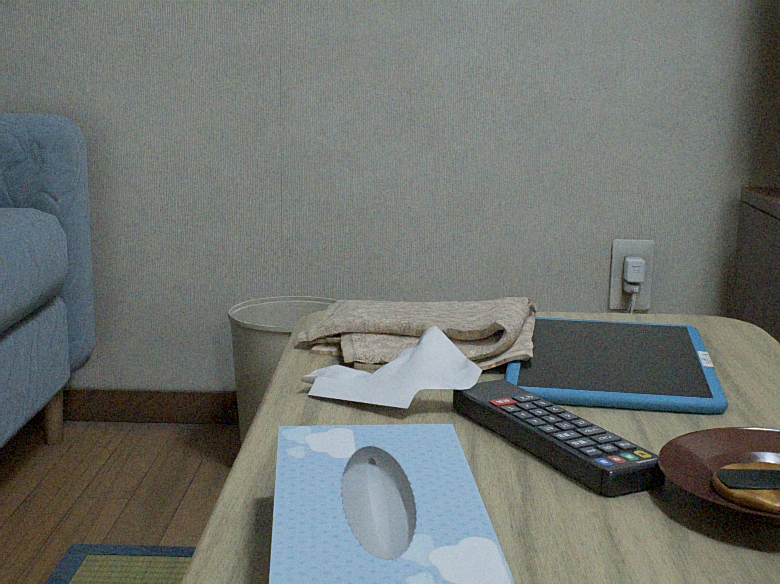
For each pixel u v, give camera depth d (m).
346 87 1.793
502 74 1.781
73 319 1.734
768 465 0.744
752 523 0.686
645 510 0.703
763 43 1.758
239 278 1.868
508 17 1.761
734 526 0.682
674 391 0.910
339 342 1.066
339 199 1.834
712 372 0.966
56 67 1.800
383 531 0.580
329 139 1.812
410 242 1.846
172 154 1.826
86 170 1.748
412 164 1.817
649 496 0.725
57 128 1.673
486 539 0.548
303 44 1.780
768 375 0.997
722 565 0.630
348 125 1.806
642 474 0.729
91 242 1.862
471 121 1.799
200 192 1.838
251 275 1.867
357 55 1.781
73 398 1.917
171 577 1.362
